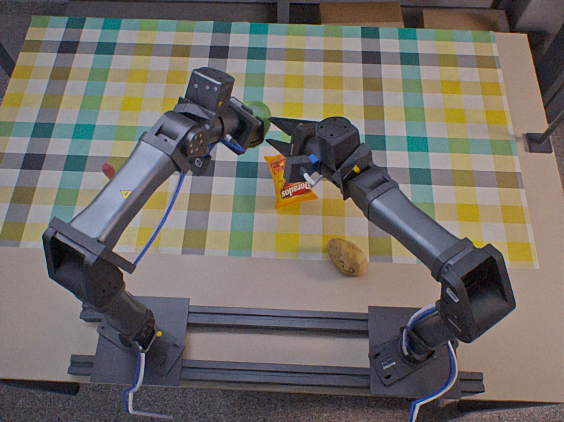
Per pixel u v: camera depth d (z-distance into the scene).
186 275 1.147
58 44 1.452
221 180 1.256
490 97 1.375
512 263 1.163
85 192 1.239
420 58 1.435
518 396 1.035
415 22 2.421
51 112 1.345
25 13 2.614
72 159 1.281
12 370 1.053
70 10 2.445
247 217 1.211
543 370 1.058
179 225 1.201
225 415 1.772
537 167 1.278
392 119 1.340
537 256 1.172
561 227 1.205
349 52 1.443
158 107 1.354
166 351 1.017
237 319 1.063
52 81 1.392
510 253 1.174
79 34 1.469
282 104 1.360
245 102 1.363
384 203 0.747
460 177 1.263
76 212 1.215
